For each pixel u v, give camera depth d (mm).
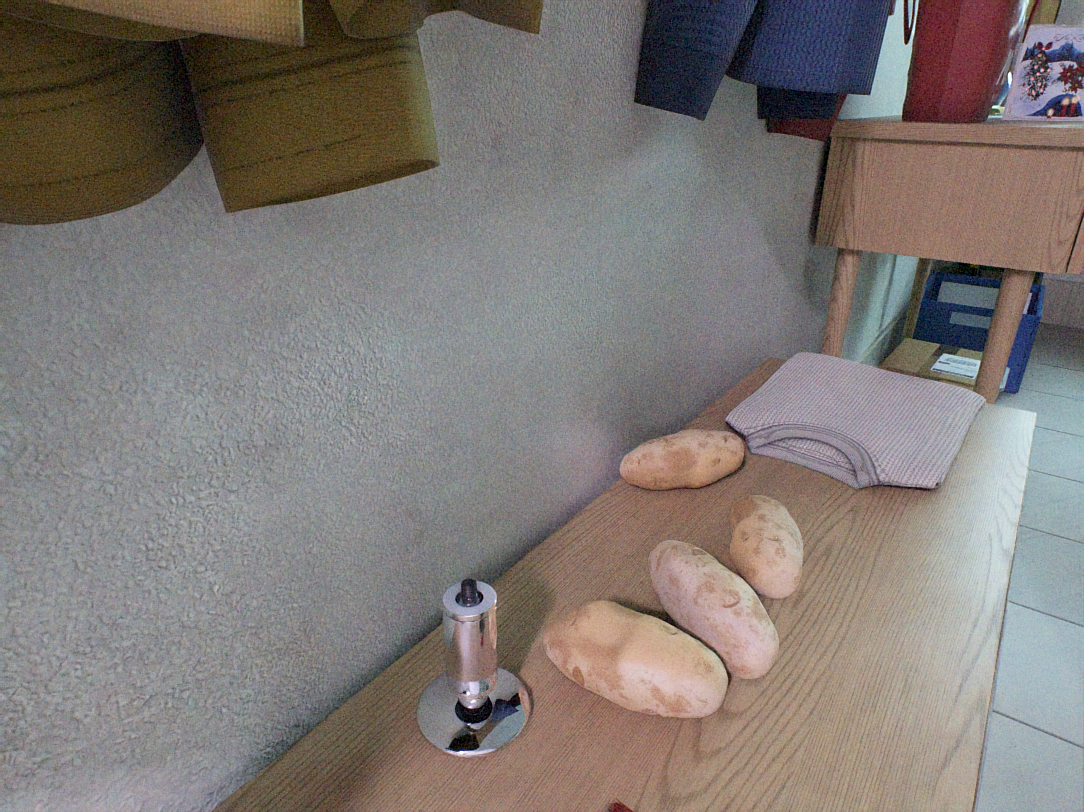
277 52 274
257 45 271
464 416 558
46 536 323
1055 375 2330
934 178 1088
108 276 318
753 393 945
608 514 725
